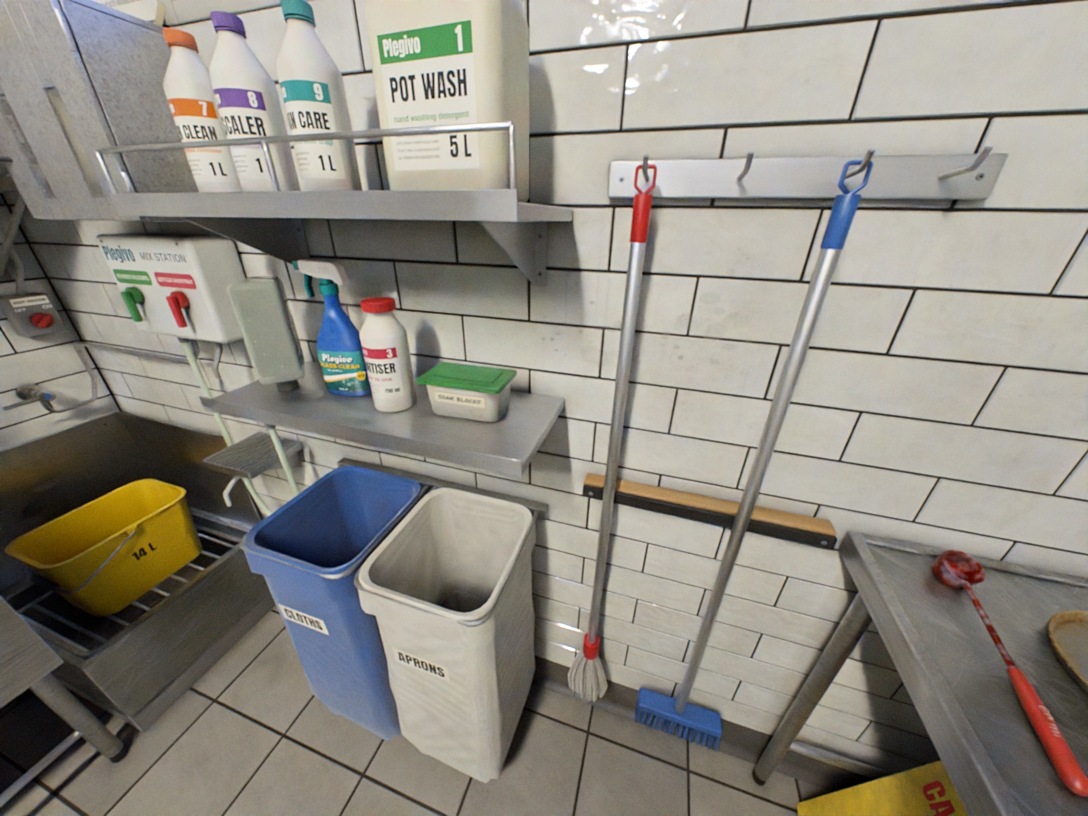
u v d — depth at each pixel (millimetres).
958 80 448
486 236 702
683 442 759
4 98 736
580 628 1118
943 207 500
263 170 585
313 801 1019
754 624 907
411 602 693
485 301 760
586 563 992
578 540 966
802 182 520
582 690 1086
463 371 710
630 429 784
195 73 587
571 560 1005
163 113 711
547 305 724
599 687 1090
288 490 1280
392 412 728
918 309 553
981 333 543
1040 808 384
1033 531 633
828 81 482
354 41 629
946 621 567
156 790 1032
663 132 556
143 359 1211
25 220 1096
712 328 651
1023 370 547
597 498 824
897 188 493
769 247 577
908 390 601
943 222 505
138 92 675
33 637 864
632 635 1060
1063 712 461
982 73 440
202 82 591
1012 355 543
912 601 597
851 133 496
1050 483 596
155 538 1213
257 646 1385
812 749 952
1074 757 407
